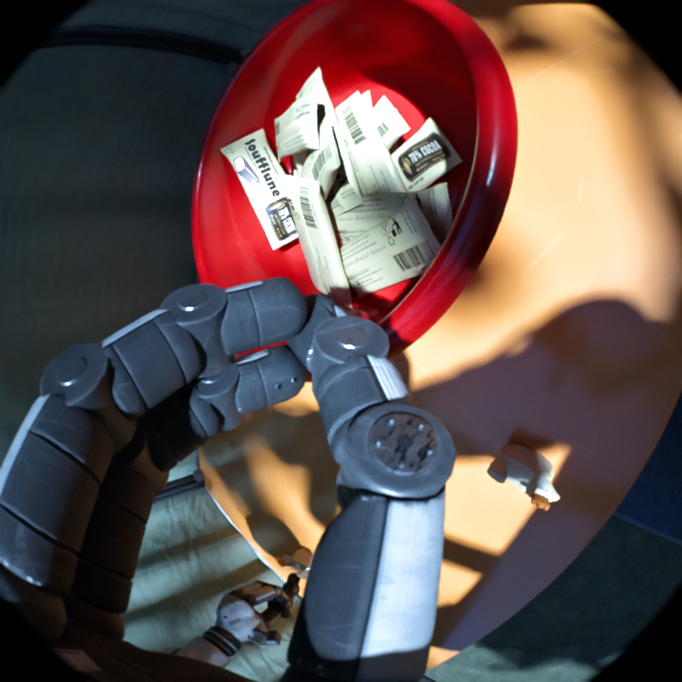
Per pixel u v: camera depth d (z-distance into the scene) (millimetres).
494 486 285
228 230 395
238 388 109
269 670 401
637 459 178
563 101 178
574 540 217
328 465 461
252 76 290
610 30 95
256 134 357
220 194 384
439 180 284
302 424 490
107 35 272
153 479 87
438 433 74
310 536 528
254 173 364
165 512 765
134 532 68
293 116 255
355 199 282
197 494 869
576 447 224
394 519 57
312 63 286
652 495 409
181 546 676
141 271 614
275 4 316
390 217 267
